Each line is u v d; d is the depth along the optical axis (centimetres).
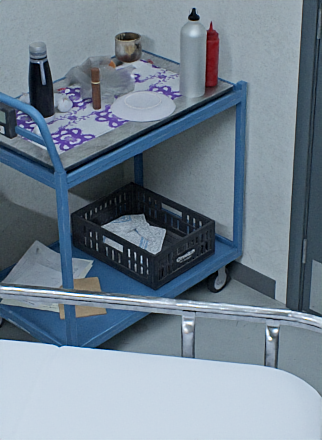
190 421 172.0
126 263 376.9
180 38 344.5
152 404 175.5
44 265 385.7
